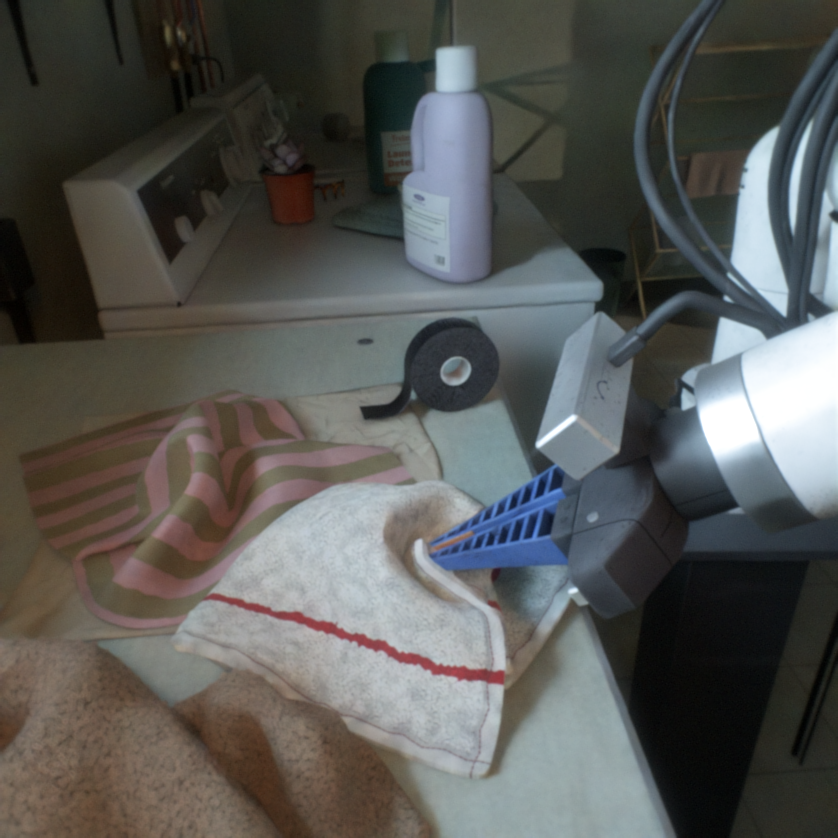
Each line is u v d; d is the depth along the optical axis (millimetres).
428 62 1390
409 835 326
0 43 1018
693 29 339
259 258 1112
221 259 1114
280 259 1103
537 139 3001
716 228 3246
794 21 2856
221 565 479
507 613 439
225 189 1327
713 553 543
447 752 362
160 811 285
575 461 296
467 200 915
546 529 363
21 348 840
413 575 422
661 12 2805
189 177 1125
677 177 340
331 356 788
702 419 295
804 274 301
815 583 1741
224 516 532
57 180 1162
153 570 463
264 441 578
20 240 895
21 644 315
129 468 603
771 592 638
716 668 688
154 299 933
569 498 359
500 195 1409
